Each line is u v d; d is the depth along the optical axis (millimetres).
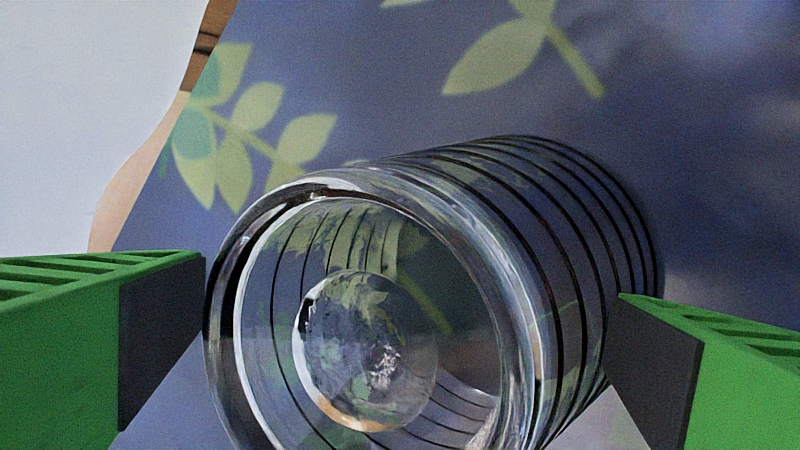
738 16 153
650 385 91
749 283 157
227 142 230
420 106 194
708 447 75
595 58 170
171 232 247
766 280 155
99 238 1588
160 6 213
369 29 200
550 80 176
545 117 177
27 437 60
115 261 94
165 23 219
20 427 59
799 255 152
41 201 241
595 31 169
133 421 266
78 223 262
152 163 1481
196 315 107
